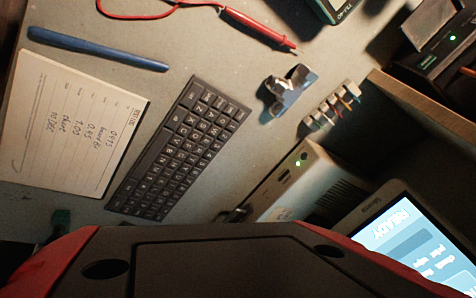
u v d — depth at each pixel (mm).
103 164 396
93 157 384
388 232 419
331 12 316
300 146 470
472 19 339
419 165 577
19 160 358
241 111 400
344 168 470
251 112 410
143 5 291
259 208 495
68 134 353
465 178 505
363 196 535
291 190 462
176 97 368
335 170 458
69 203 436
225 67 359
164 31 313
